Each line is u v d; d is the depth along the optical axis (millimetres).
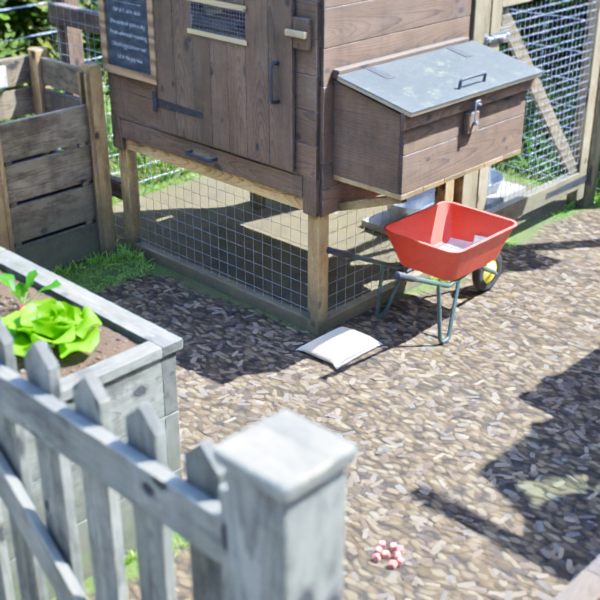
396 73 3465
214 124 3781
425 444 3177
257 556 1204
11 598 2050
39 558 1806
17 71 4359
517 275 4308
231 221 4840
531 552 2728
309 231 3665
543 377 3549
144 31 3902
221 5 3548
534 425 3279
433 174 3473
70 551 1765
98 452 1531
